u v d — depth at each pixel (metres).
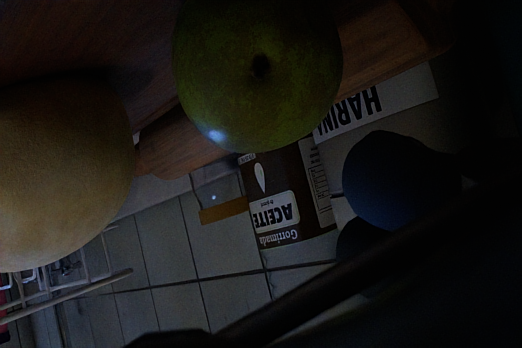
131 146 0.274
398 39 0.273
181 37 0.190
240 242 0.728
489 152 0.086
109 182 0.254
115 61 0.262
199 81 0.183
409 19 0.267
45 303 0.586
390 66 0.290
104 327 1.145
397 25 0.270
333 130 0.401
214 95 0.181
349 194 0.105
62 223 0.244
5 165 0.232
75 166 0.240
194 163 0.464
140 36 0.239
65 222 0.244
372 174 0.100
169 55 0.281
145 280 0.966
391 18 0.270
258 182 0.520
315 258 0.619
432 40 0.271
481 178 0.081
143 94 0.344
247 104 0.177
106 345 1.149
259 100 0.176
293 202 0.493
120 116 0.268
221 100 0.180
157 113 0.417
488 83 0.437
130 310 1.032
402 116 0.366
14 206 0.233
